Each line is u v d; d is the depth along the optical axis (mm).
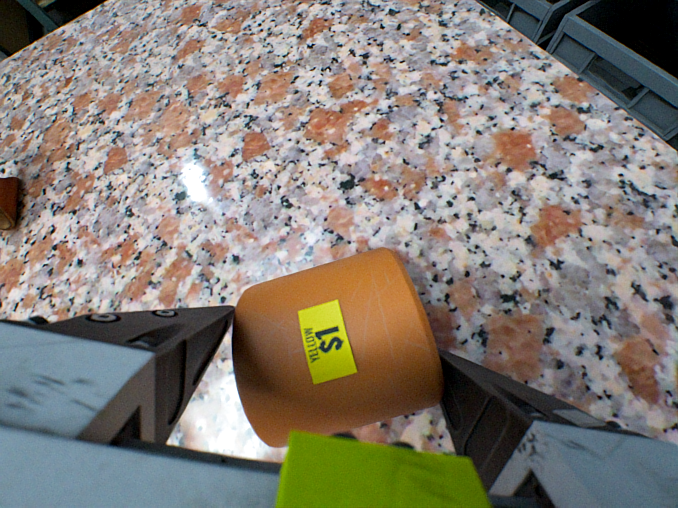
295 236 206
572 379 151
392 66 245
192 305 201
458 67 233
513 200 188
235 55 284
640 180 179
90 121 288
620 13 533
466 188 197
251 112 254
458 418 95
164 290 209
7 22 1524
